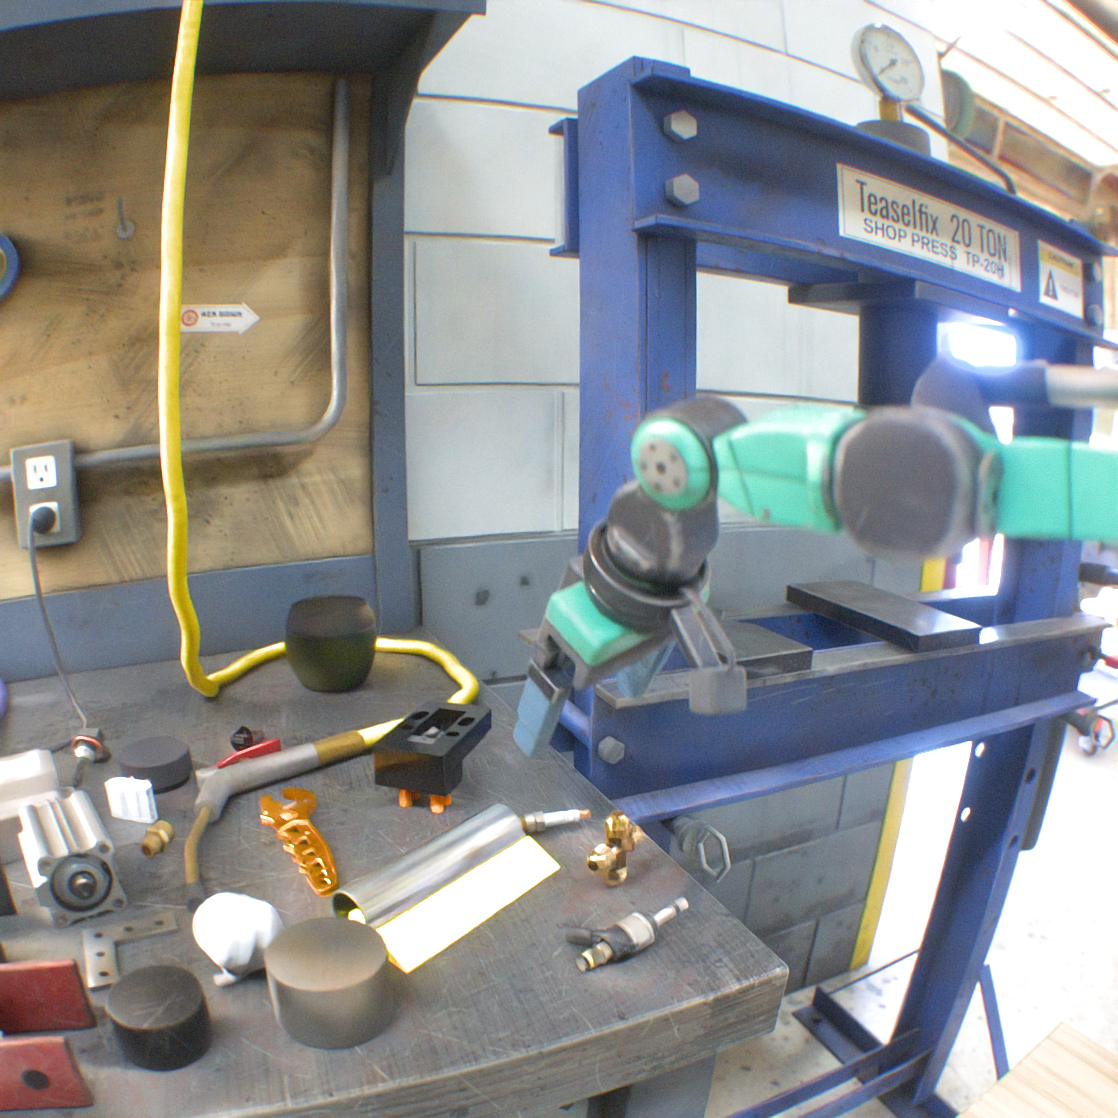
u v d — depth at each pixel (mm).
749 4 940
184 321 839
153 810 591
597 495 737
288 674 907
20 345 773
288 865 544
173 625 946
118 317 808
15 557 852
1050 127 5337
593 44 900
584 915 494
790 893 1560
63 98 677
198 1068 362
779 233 627
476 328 1000
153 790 631
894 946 1812
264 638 994
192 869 511
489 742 736
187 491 909
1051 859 2104
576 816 586
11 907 462
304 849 552
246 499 938
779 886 1540
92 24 530
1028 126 5438
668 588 402
